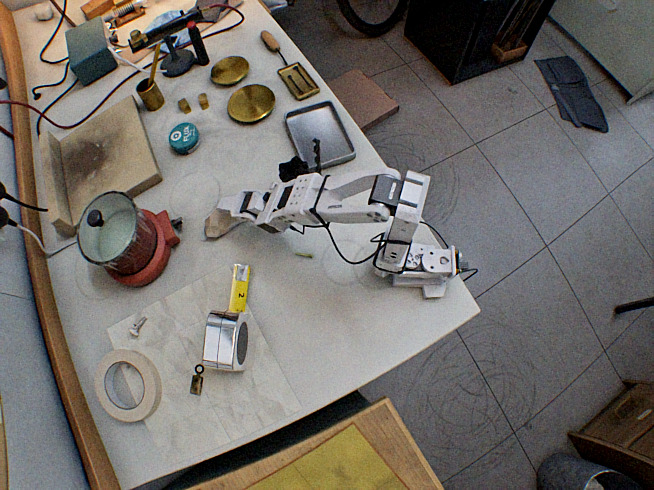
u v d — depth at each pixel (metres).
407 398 1.334
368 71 1.867
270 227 0.475
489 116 1.772
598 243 1.533
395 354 0.540
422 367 1.374
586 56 1.990
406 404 1.326
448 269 0.507
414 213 0.335
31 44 0.815
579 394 1.296
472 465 1.224
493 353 1.382
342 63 1.888
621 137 1.758
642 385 1.190
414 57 1.909
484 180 1.644
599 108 1.821
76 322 0.553
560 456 1.161
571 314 1.422
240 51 0.751
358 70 1.799
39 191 0.644
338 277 0.581
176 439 0.492
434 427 1.290
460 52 1.604
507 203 1.605
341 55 1.910
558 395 1.304
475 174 1.654
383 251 0.476
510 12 1.670
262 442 0.716
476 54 1.781
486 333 1.412
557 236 1.548
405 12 2.058
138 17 0.825
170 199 0.630
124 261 0.491
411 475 0.457
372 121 1.689
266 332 0.553
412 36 1.881
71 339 0.542
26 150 0.656
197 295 0.572
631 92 1.797
